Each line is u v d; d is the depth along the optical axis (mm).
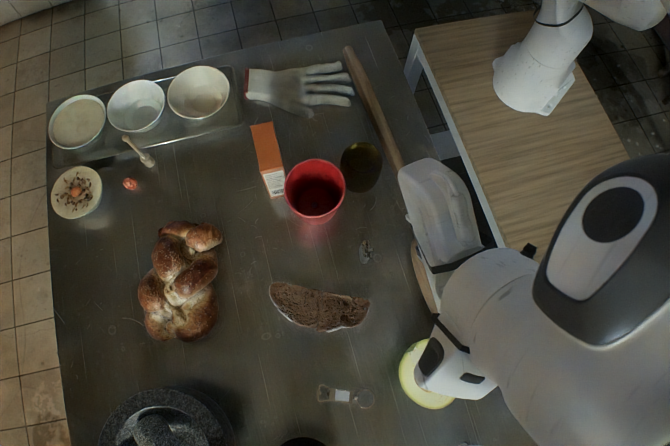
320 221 678
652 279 158
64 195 708
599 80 1822
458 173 1383
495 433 617
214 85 796
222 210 736
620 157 843
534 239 783
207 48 1857
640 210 170
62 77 1814
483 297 254
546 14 668
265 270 701
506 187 818
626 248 168
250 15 1923
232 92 816
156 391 539
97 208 736
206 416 529
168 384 640
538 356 199
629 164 191
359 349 660
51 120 740
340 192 672
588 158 841
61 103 812
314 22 1908
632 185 180
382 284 694
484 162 836
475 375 290
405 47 1862
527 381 199
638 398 150
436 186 309
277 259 707
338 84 800
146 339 662
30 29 1922
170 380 642
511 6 1961
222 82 778
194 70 778
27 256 1534
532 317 218
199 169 762
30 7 1918
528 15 971
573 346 186
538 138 855
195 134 763
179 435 579
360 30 870
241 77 829
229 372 647
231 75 822
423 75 1811
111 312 676
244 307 681
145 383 639
